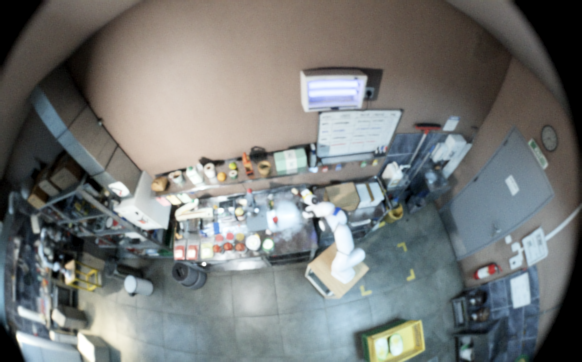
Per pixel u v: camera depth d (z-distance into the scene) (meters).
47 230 1.355
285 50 0.864
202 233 1.758
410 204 2.522
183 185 1.504
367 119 1.323
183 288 2.318
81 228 1.561
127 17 0.450
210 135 1.332
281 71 0.980
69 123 0.629
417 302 1.845
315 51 0.876
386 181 1.894
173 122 1.164
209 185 1.471
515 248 0.828
